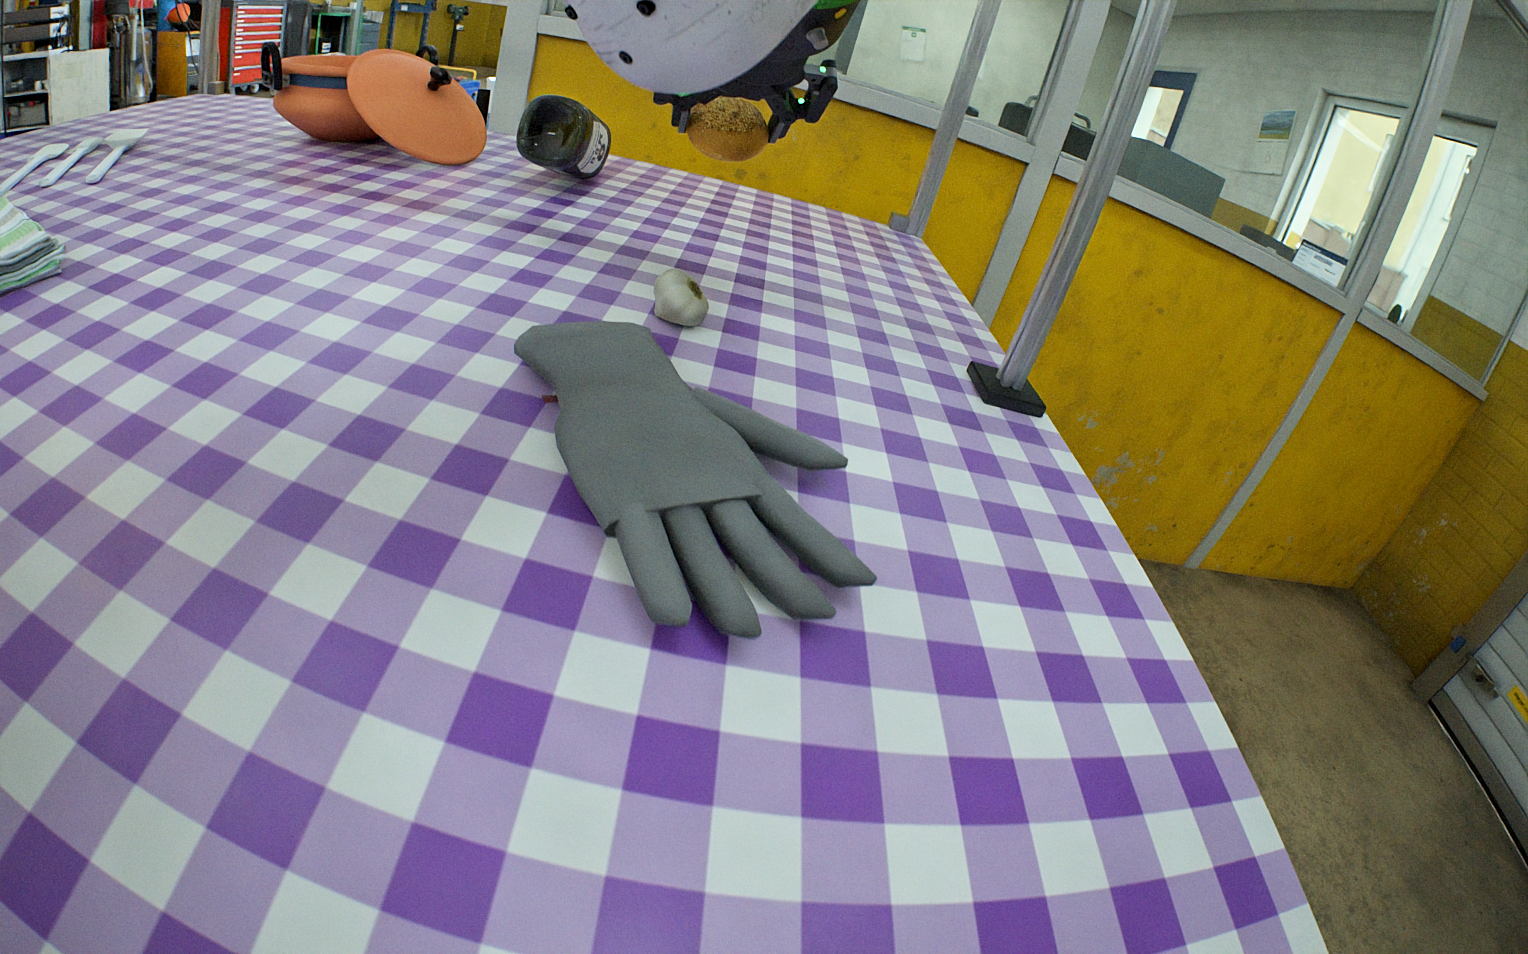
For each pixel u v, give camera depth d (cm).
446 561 22.5
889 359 52.5
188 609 15.7
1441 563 140.6
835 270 71.5
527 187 71.0
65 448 17.9
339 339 33.2
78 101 216.1
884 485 35.8
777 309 55.7
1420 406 140.4
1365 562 174.1
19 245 25.5
